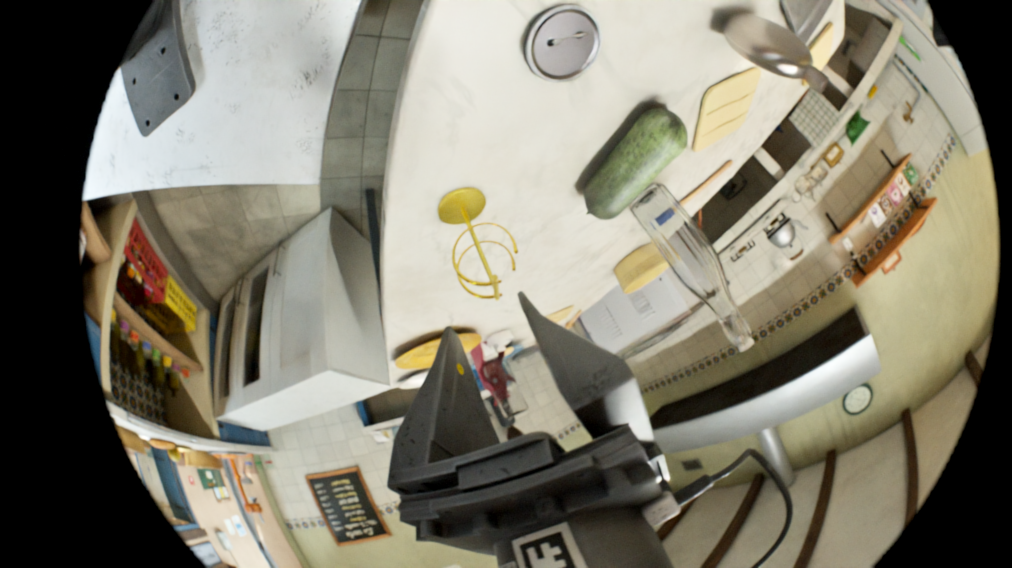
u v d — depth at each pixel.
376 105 0.812
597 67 0.183
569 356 0.089
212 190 0.571
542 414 2.475
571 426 2.502
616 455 0.058
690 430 1.553
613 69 0.190
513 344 0.904
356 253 1.130
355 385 0.782
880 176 0.791
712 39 0.187
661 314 1.053
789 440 1.309
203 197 0.550
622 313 1.232
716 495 1.666
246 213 0.766
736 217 1.755
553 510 0.051
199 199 0.538
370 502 1.294
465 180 0.227
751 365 1.692
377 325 1.046
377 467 1.532
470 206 0.250
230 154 0.113
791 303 1.440
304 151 0.159
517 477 0.059
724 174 0.500
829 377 0.833
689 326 2.147
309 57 0.109
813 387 0.913
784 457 1.208
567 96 0.198
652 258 0.598
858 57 0.529
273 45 0.085
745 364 1.735
